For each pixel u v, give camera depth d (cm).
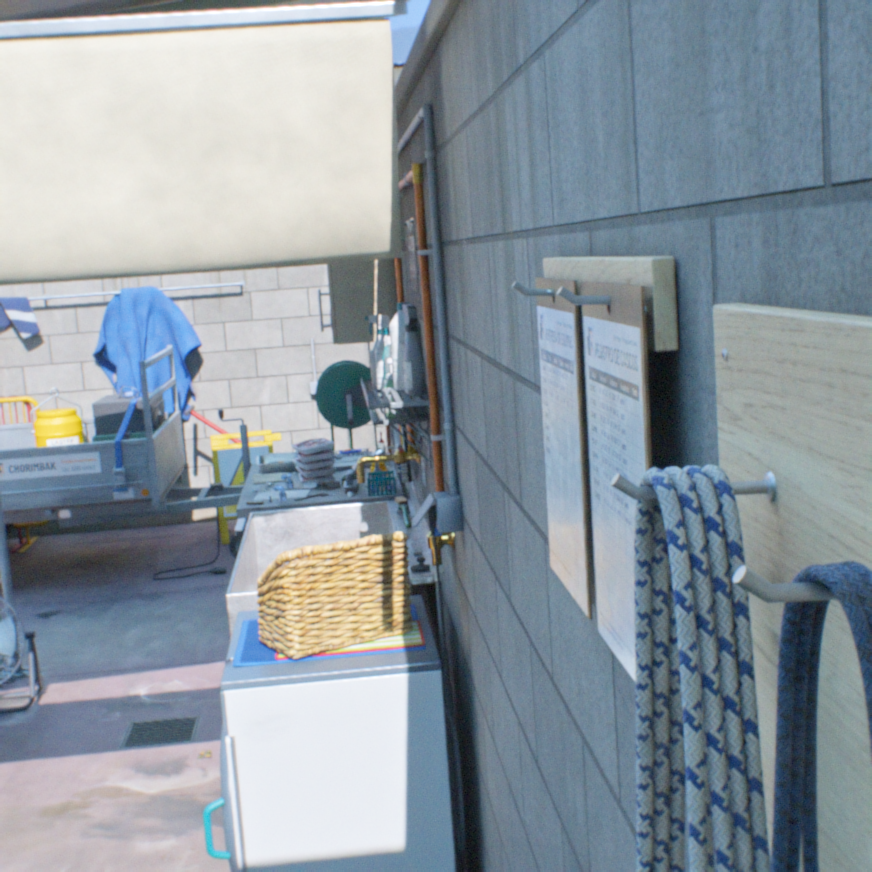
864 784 62.7
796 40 68.5
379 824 299.8
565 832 172.9
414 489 464.0
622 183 110.3
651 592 76.1
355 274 485.4
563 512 135.2
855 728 63.3
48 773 468.2
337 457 575.4
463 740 338.0
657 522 74.5
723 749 70.5
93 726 513.7
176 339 874.5
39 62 249.1
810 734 54.5
